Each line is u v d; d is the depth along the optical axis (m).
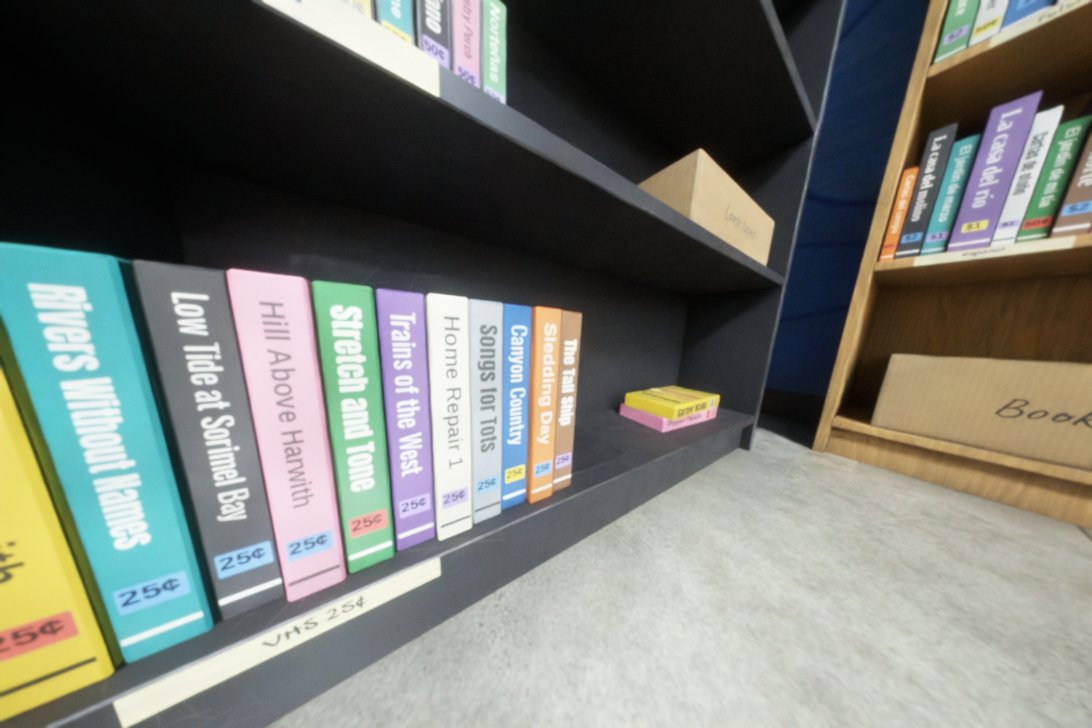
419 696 0.163
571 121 0.369
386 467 0.158
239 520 0.125
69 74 0.123
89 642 0.102
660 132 0.457
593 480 0.271
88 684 0.105
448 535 0.187
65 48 0.111
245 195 0.211
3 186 0.108
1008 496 0.401
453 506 0.185
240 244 0.214
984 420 0.412
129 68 0.119
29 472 0.089
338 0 0.102
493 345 0.183
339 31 0.104
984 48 0.388
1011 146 0.383
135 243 0.162
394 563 0.165
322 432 0.134
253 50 0.108
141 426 0.102
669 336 0.626
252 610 0.135
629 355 0.548
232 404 0.117
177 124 0.152
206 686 0.116
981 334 0.536
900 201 0.469
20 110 0.115
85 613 0.101
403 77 0.118
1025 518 0.372
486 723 0.153
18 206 0.112
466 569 0.208
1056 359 0.476
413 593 0.185
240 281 0.108
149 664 0.112
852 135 0.672
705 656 0.191
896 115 0.613
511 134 0.150
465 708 0.159
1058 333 0.473
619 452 0.334
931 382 0.451
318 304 0.126
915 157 0.569
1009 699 0.175
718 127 0.440
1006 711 0.169
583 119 0.380
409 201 0.231
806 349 0.772
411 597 0.185
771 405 0.851
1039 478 0.381
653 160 0.482
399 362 0.153
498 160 0.170
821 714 0.164
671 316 0.615
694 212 0.296
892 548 0.304
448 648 0.189
